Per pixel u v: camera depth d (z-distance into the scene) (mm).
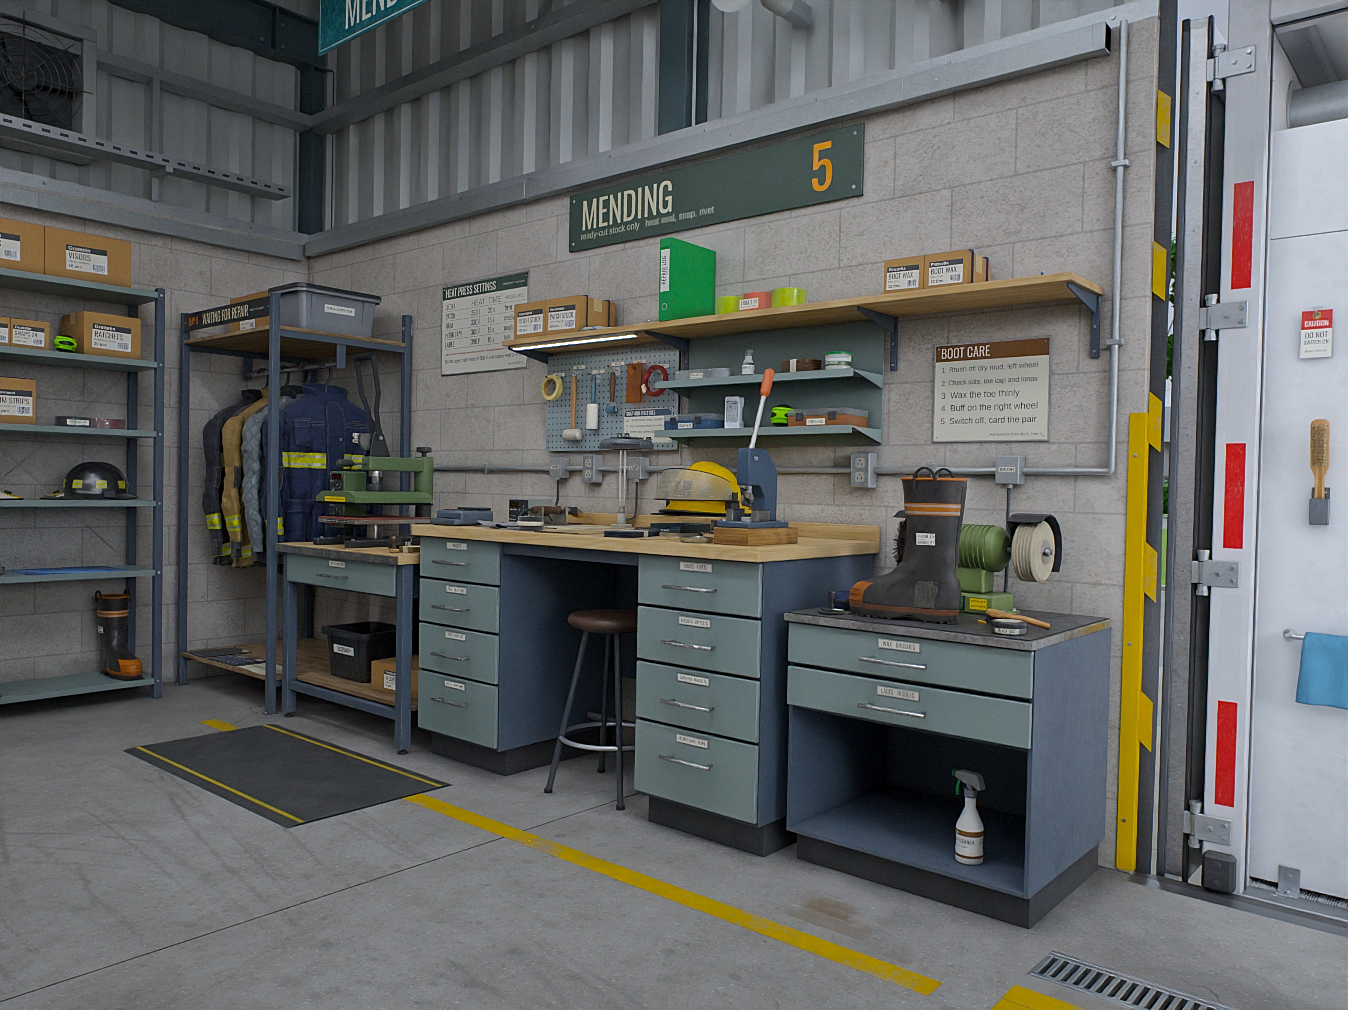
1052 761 2492
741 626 2848
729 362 3703
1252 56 2645
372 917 2429
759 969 2207
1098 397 2854
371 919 2418
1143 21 2771
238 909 2458
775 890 2642
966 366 3106
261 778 3514
